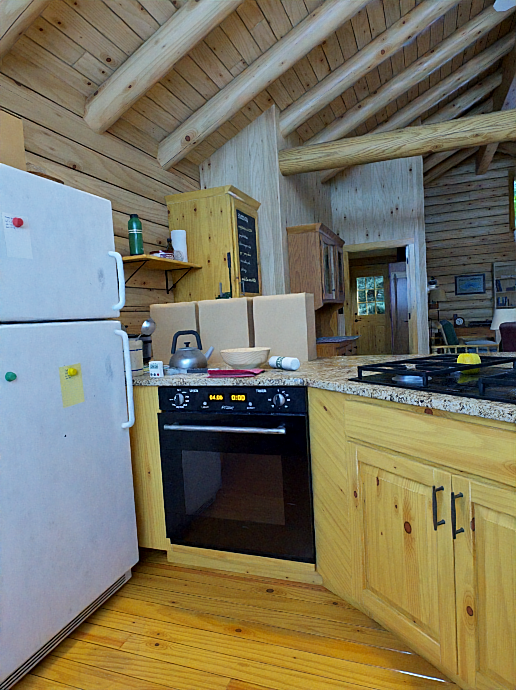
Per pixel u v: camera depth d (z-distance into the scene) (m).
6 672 1.371
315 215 5.474
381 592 1.491
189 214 3.718
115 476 1.874
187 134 3.600
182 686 1.429
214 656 1.548
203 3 2.567
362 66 3.908
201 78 3.305
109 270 1.882
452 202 9.038
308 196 5.164
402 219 6.139
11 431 1.415
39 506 1.507
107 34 2.601
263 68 3.339
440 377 1.507
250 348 2.328
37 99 2.547
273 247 4.163
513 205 8.630
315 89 4.048
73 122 2.801
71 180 2.764
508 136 3.518
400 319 7.277
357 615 1.714
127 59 2.791
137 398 2.077
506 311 4.413
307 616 1.727
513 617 1.090
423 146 3.712
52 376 1.577
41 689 1.450
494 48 4.993
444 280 9.182
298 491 1.787
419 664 1.460
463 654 1.224
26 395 1.473
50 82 2.637
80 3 2.359
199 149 4.132
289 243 4.291
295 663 1.496
